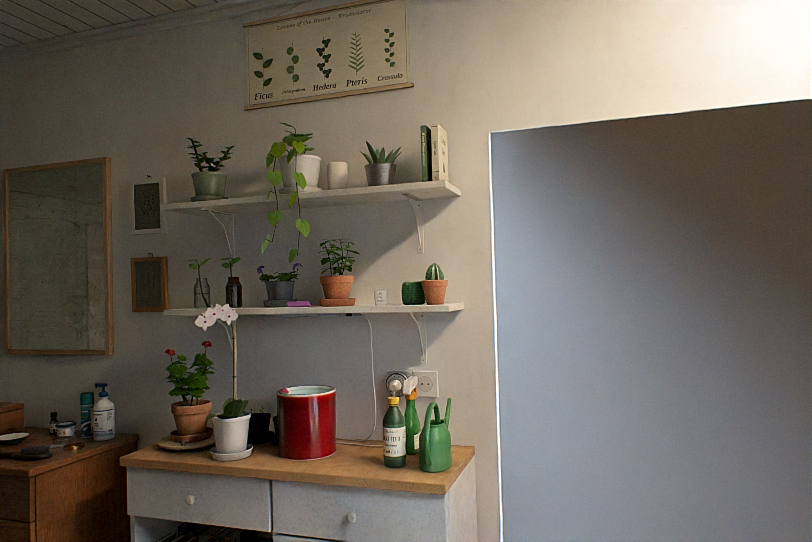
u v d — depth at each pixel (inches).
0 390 99.10
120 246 91.39
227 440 69.86
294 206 79.13
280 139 82.61
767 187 17.93
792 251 17.71
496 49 73.05
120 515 85.59
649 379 18.87
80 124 94.29
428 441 62.25
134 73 90.96
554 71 70.77
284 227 82.23
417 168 76.12
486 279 73.07
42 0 82.65
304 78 81.36
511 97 72.38
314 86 80.85
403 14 76.85
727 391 18.19
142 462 71.39
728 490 18.14
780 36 63.26
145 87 90.25
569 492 19.57
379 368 77.43
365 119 78.54
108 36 91.89
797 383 17.62
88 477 80.53
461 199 74.21
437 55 75.47
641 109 67.61
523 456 20.04
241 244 84.42
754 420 17.95
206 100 86.66
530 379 20.00
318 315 74.44
